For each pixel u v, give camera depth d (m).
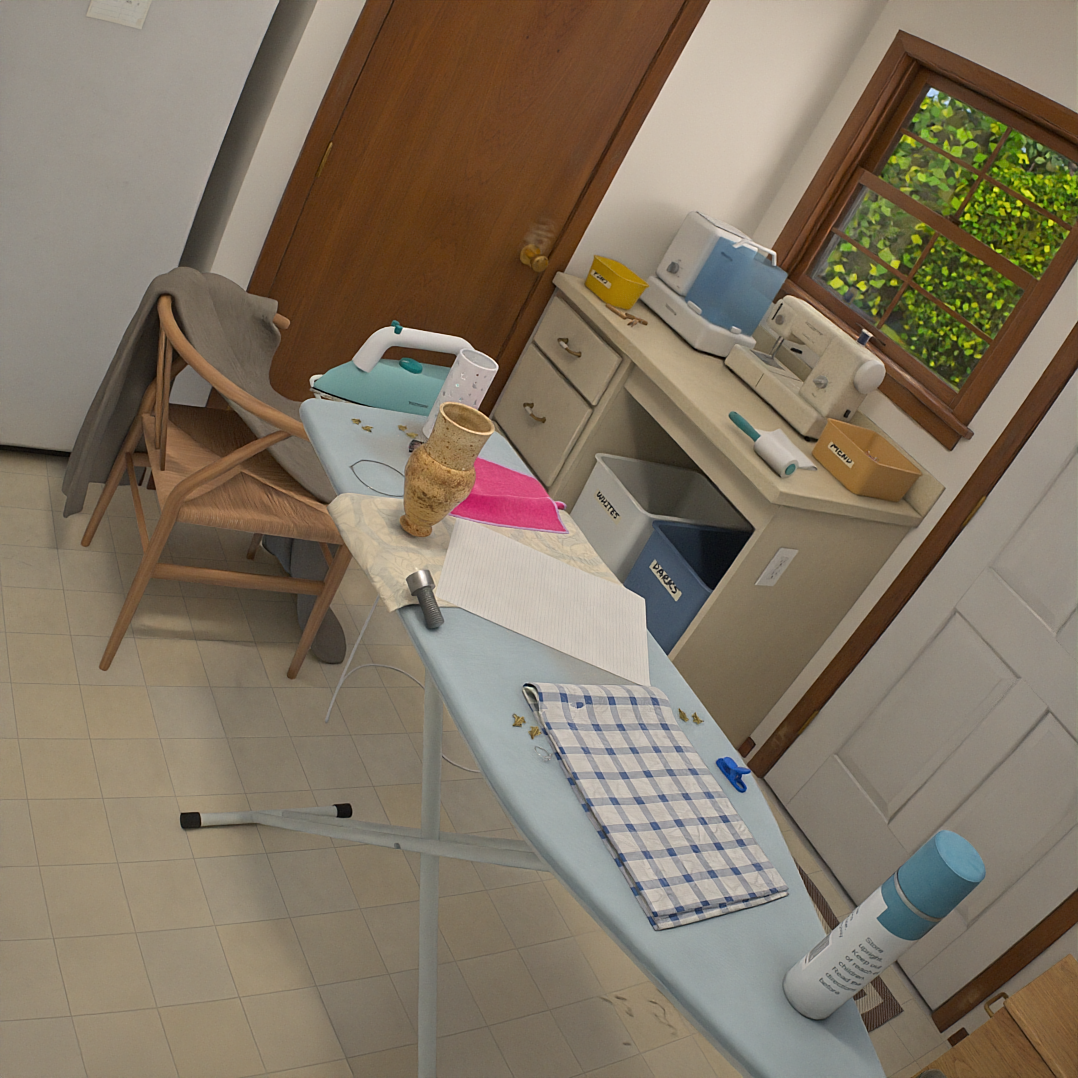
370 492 1.308
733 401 2.433
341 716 2.240
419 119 2.239
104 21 1.755
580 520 2.682
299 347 2.525
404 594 1.148
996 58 2.265
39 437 2.343
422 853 1.399
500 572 1.290
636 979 1.974
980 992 2.131
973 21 2.316
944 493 2.392
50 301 2.124
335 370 1.516
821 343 2.468
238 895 1.714
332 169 2.229
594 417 2.594
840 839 2.553
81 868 1.589
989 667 2.254
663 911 0.908
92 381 2.318
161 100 1.938
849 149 2.669
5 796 1.622
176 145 2.027
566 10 2.195
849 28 2.566
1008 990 2.084
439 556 1.255
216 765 1.944
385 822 2.038
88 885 1.569
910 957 2.325
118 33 1.788
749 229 2.942
